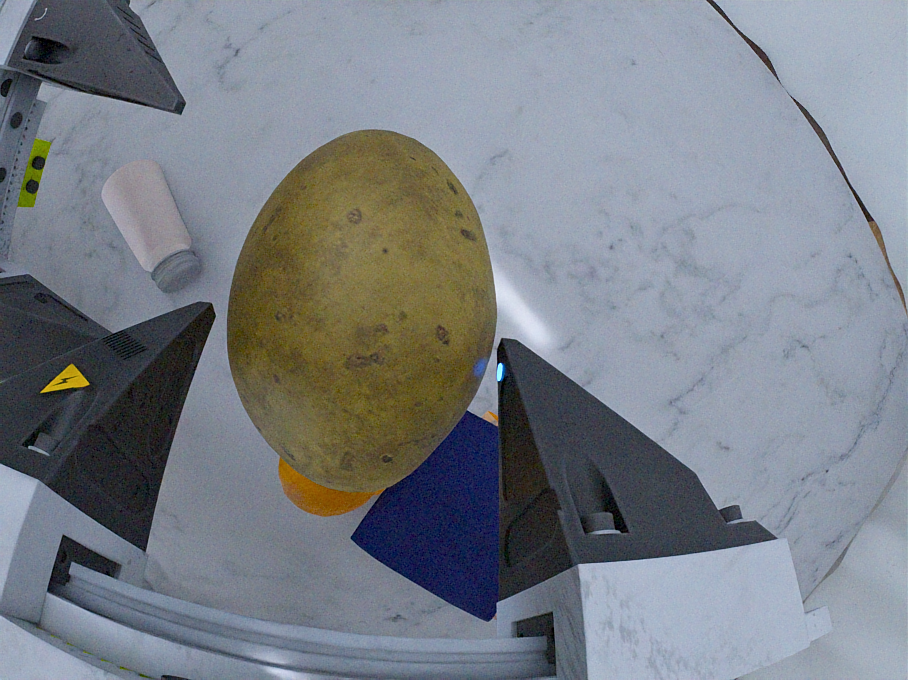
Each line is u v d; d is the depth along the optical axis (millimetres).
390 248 79
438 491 305
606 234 319
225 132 302
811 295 332
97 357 68
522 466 76
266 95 302
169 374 79
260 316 78
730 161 324
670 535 55
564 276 318
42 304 98
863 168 304
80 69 73
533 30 312
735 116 324
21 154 95
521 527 74
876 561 295
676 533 55
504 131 313
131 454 65
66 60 70
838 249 334
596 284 319
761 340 329
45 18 60
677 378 325
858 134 286
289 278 76
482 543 311
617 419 81
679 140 321
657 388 324
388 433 85
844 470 340
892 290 341
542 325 318
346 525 314
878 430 343
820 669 254
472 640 52
